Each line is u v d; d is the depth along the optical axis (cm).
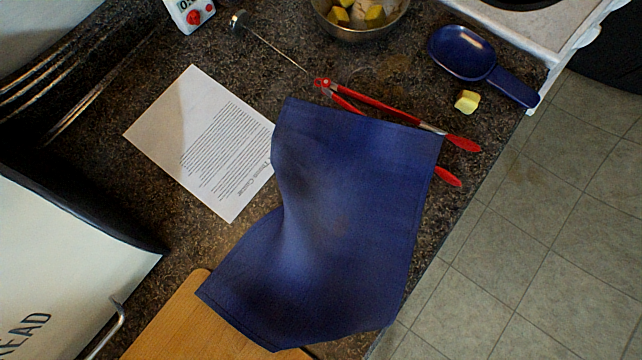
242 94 56.8
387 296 47.9
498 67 55.3
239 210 51.6
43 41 49.1
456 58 57.4
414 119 52.8
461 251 138.6
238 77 57.7
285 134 54.2
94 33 51.9
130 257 43.5
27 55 48.7
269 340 44.1
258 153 53.9
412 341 130.0
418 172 51.7
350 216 51.0
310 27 60.1
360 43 59.1
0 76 48.2
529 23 59.9
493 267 136.7
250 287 47.9
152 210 51.9
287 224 47.3
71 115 56.0
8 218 35.6
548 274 135.6
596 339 129.9
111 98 57.0
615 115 153.2
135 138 54.9
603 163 147.5
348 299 47.7
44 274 37.4
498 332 130.2
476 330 130.6
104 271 41.5
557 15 60.2
